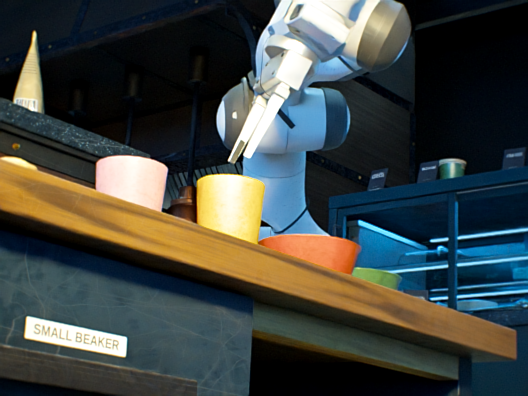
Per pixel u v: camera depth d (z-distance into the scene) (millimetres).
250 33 4162
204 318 1083
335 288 1205
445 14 5587
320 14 1376
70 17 4659
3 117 1784
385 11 1525
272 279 1123
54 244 950
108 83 5722
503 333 1487
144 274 1028
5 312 901
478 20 6658
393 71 4922
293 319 1227
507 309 3354
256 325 1177
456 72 6902
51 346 933
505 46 6733
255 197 1223
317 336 1257
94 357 968
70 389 943
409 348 1402
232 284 1107
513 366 3285
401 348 1388
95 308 976
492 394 3305
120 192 1163
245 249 1096
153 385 971
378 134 4753
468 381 1506
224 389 1092
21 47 4777
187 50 5267
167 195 7582
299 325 1234
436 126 6897
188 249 1033
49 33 4695
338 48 1454
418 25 5741
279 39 1427
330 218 4112
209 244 1056
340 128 1899
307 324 1245
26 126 1818
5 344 897
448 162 4014
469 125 6755
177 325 1053
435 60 7018
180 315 1058
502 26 6721
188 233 1036
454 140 6794
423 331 1333
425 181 3982
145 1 4375
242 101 1872
